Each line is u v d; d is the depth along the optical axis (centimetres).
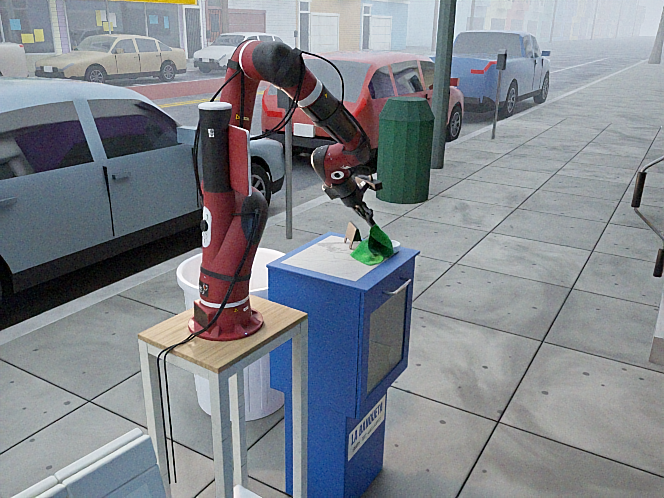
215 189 152.3
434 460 260.1
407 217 588.1
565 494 242.5
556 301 413.6
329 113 167.9
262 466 254.7
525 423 285.6
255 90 172.4
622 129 1128.3
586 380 321.4
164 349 155.7
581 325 380.8
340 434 215.2
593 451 267.5
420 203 635.1
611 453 266.5
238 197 159.3
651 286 440.6
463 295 420.1
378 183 198.5
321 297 197.1
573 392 310.6
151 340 160.7
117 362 329.9
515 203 641.6
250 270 162.6
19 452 260.2
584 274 459.8
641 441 274.6
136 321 375.2
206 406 286.3
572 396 307.2
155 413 171.1
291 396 222.3
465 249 506.7
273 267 202.6
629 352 350.1
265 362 274.5
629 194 685.0
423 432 277.9
